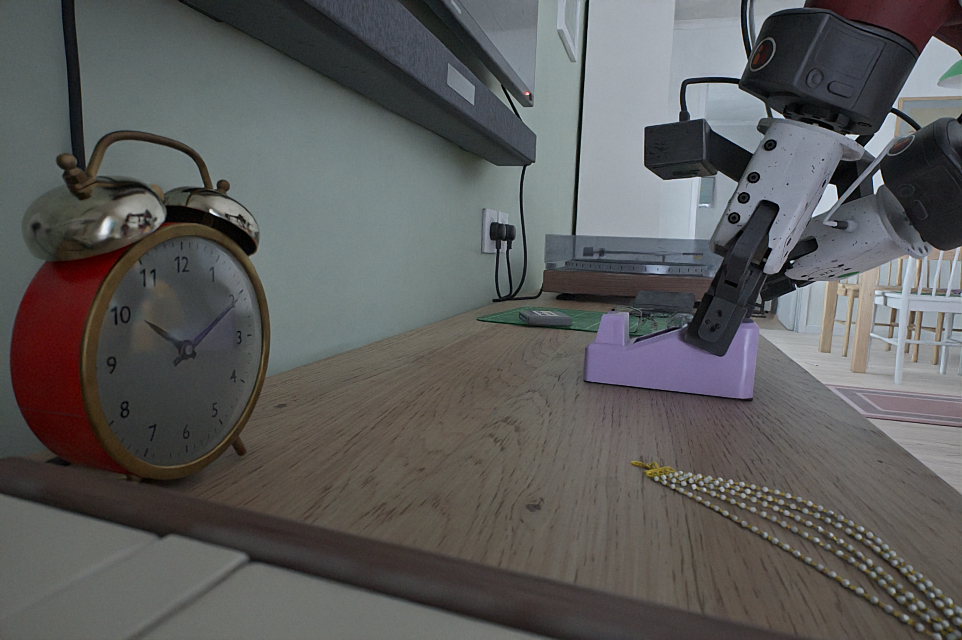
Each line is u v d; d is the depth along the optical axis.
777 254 0.413
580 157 2.244
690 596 0.193
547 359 0.587
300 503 0.249
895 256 0.563
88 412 0.207
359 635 0.083
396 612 0.088
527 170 1.480
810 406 0.444
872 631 0.179
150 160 0.389
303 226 0.562
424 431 0.350
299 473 0.281
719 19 4.804
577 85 2.191
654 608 0.088
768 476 0.300
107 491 0.120
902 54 0.391
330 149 0.598
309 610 0.088
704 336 0.443
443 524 0.236
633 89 2.166
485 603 0.089
